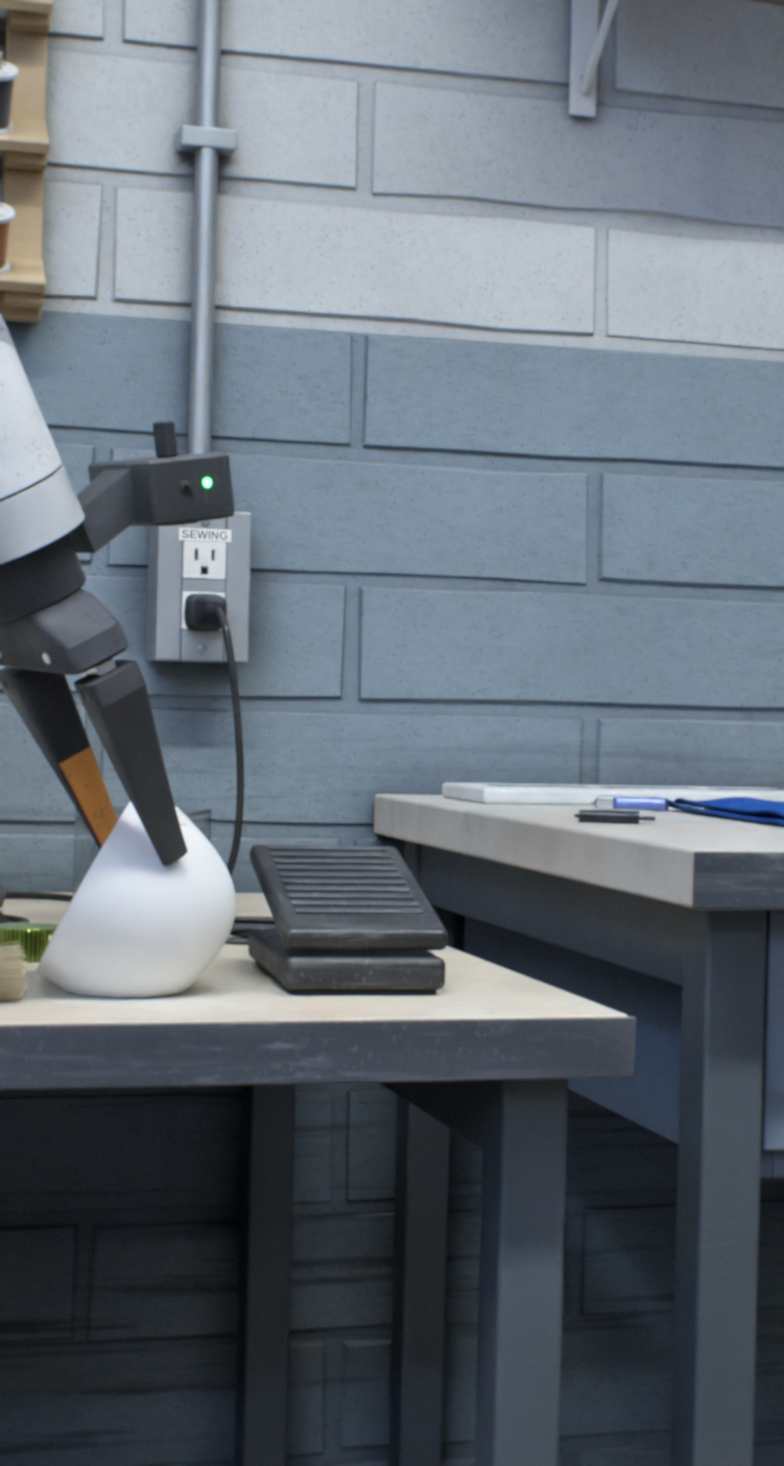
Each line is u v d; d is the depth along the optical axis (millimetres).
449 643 1811
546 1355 1129
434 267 1803
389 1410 1807
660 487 1856
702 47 1861
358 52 1785
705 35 1861
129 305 1743
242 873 1770
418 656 1804
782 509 1885
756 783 1883
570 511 1837
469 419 1813
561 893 1429
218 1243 1769
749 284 1876
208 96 1731
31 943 1258
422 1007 1113
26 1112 1729
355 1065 1067
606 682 1847
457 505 1812
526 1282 1126
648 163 1851
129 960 1103
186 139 1725
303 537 1779
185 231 1751
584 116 1829
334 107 1780
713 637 1871
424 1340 1754
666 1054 1348
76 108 1727
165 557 1701
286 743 1778
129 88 1738
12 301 1680
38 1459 1734
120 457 1741
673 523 1860
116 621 1062
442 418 1807
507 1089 1122
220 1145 1769
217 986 1175
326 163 1779
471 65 1809
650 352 1856
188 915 1108
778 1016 1218
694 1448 1195
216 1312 1770
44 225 1722
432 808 1631
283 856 1260
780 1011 1218
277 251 1770
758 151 1876
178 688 1754
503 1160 1122
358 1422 1801
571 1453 1852
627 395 1848
